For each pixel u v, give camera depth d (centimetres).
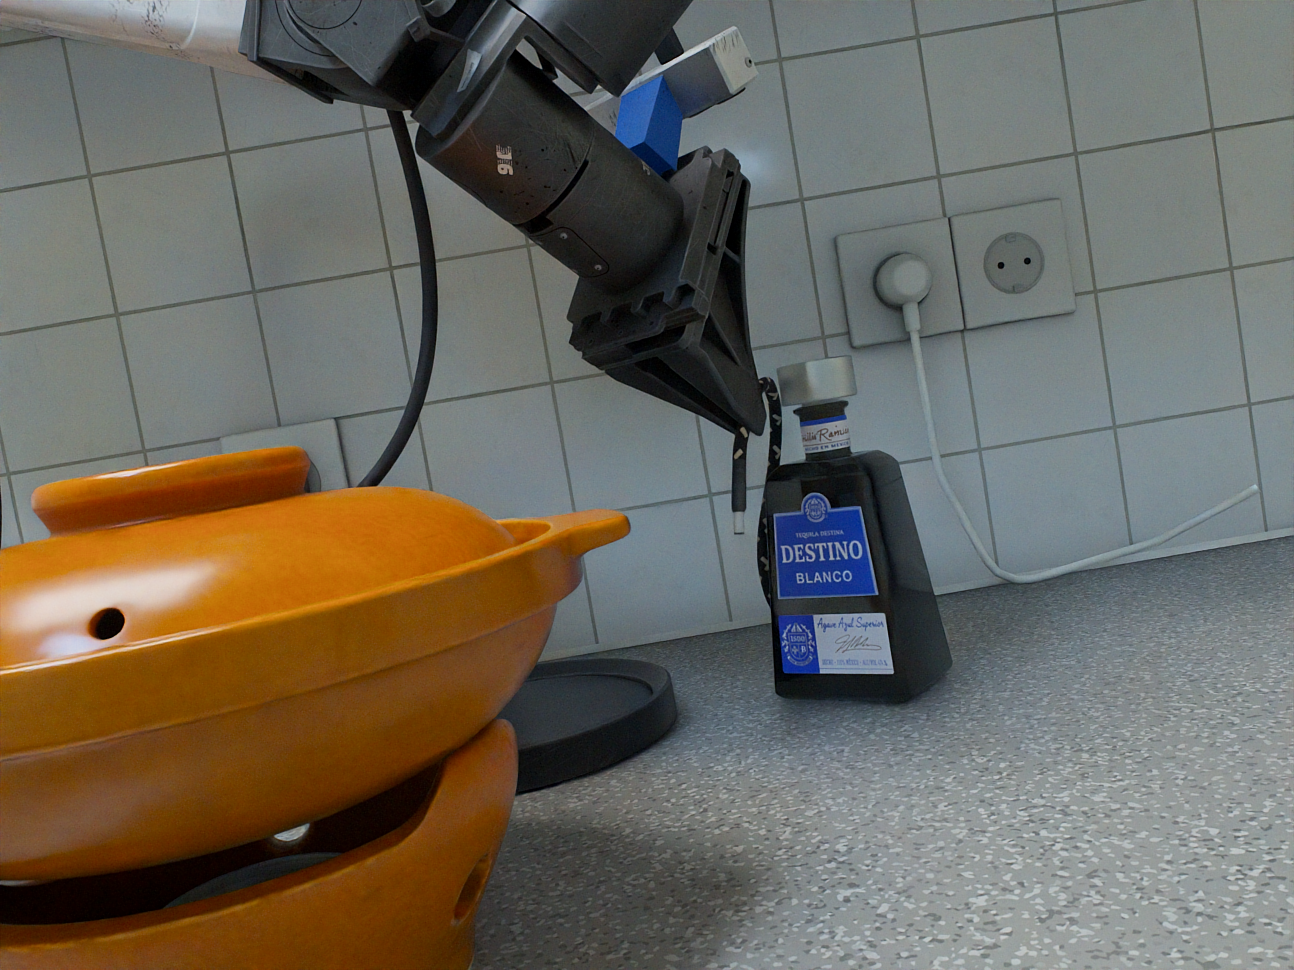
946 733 49.1
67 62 76.8
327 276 77.9
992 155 77.8
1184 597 66.7
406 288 78.0
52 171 77.2
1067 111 77.7
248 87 77.0
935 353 78.6
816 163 77.7
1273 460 79.4
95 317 77.9
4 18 46.7
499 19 41.7
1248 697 47.2
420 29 39.8
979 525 79.4
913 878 35.5
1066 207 78.1
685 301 45.4
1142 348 78.8
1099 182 78.0
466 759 31.0
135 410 78.3
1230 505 73.1
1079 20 77.3
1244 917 29.9
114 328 77.9
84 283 77.7
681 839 42.0
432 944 30.7
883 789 43.6
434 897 29.7
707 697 62.1
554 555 30.6
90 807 23.6
